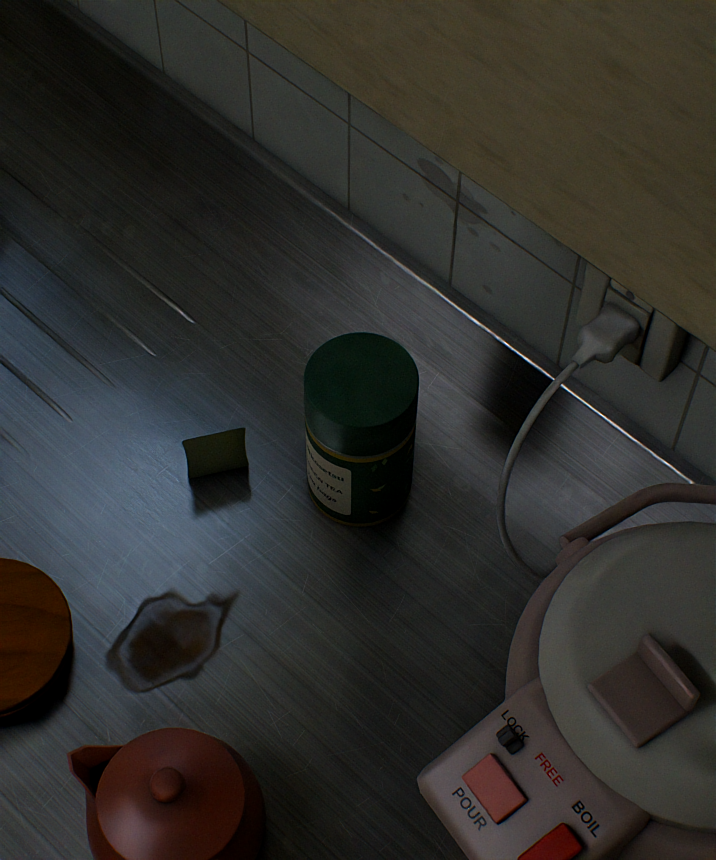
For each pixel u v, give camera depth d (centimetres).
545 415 113.0
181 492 114.8
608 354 95.5
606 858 79.0
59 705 106.2
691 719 78.1
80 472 115.7
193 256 126.1
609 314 96.5
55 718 105.7
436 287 113.3
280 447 116.9
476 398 118.8
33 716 105.8
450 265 111.6
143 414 118.3
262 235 127.2
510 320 110.6
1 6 135.1
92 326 122.5
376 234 115.8
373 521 112.8
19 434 117.4
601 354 95.6
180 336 122.1
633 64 40.0
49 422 117.9
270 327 122.5
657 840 78.7
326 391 103.4
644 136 41.4
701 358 97.3
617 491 112.5
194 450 112.0
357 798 102.9
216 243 126.8
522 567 107.8
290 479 115.4
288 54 109.2
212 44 115.9
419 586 110.9
